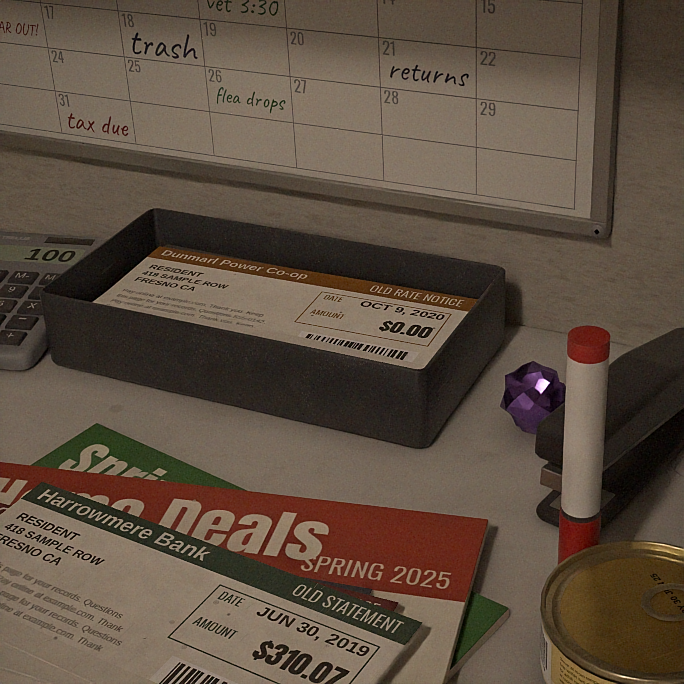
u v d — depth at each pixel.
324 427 0.743
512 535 0.655
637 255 0.773
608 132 0.733
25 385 0.796
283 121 0.825
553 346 0.805
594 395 0.554
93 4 0.846
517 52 0.737
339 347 0.753
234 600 0.590
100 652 0.568
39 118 0.910
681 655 0.532
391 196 0.814
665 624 0.548
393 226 0.837
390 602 0.588
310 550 0.633
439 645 0.574
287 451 0.725
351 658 0.556
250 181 0.854
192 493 0.676
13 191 0.965
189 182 0.891
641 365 0.679
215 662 0.559
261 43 0.806
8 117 0.922
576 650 0.537
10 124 0.924
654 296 0.781
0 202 0.976
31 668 0.566
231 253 0.870
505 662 0.582
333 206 0.849
